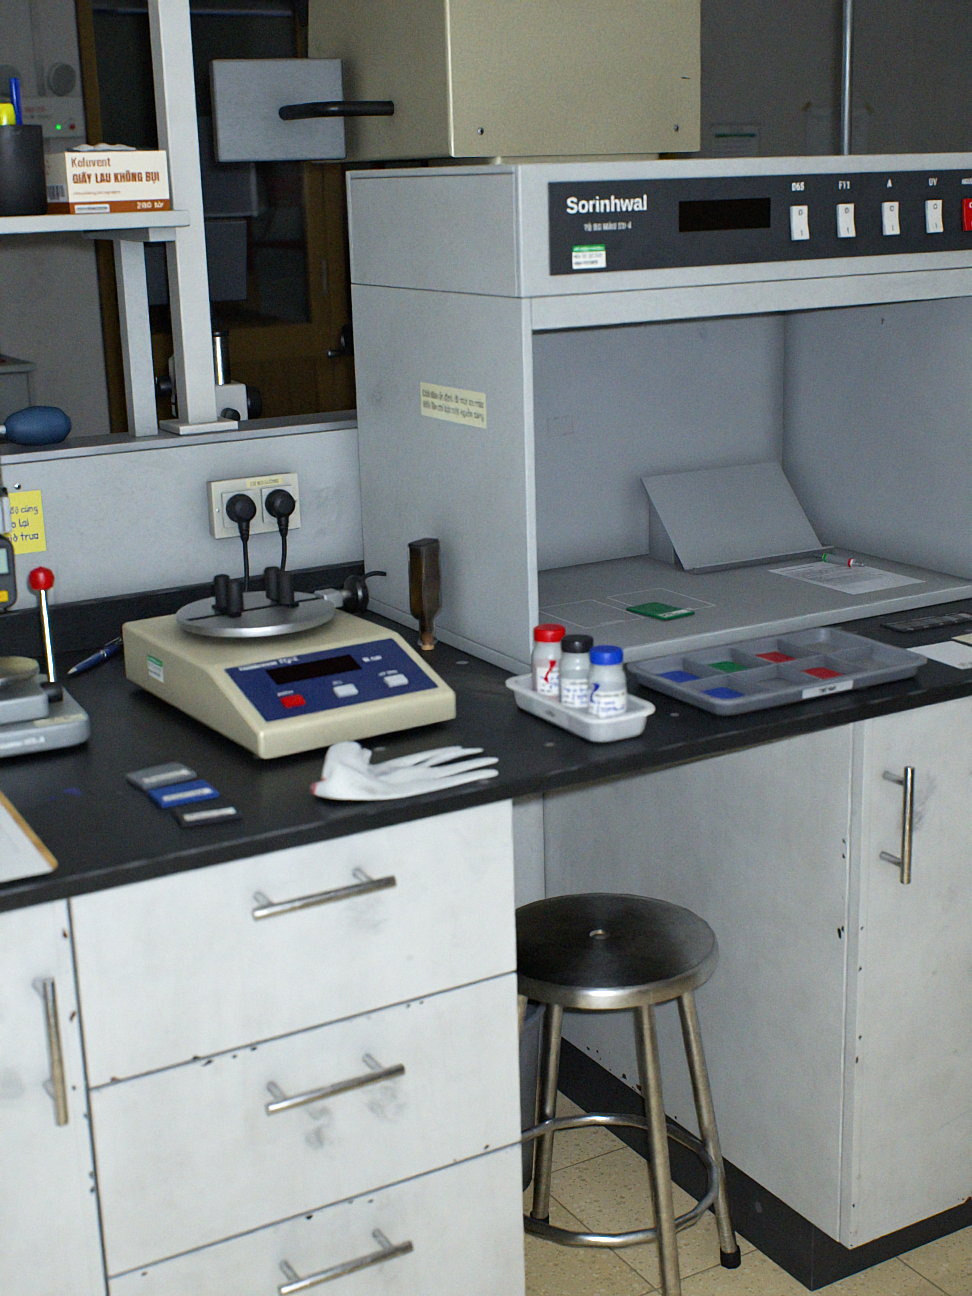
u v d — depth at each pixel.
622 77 2.592
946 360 2.324
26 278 5.140
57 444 2.200
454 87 2.462
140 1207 1.614
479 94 2.483
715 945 2.033
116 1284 1.618
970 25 6.318
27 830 1.580
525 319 1.903
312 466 2.332
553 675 1.876
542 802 2.591
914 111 6.624
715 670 1.964
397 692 1.828
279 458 2.306
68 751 1.808
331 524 2.364
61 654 2.186
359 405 2.289
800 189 2.046
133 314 2.202
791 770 2.063
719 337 2.548
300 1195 1.699
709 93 6.176
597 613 2.228
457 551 2.114
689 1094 2.367
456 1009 1.744
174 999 1.586
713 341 2.544
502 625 2.045
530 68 2.514
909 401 2.396
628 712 1.781
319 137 2.702
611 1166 2.490
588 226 1.915
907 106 6.625
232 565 2.305
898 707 1.917
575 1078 2.645
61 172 2.026
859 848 1.979
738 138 6.275
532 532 1.965
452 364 2.053
